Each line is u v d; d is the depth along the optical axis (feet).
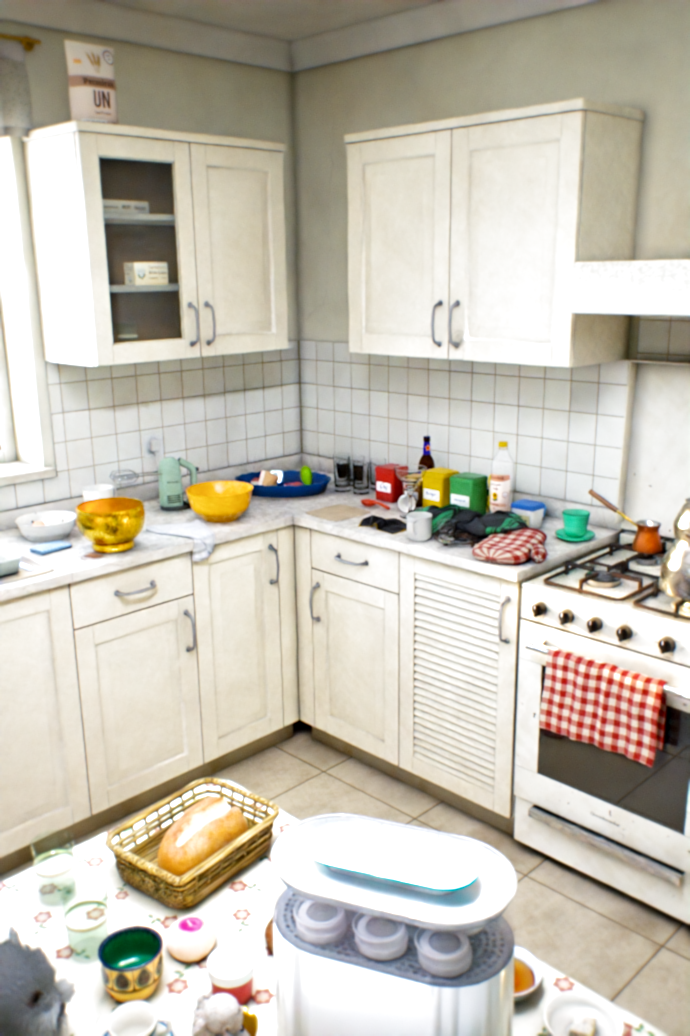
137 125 10.482
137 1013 3.956
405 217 9.683
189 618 9.853
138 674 9.514
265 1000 4.192
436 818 9.876
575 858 8.720
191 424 11.715
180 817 5.211
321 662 10.840
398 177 9.644
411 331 9.953
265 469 12.666
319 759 11.105
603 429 9.740
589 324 8.780
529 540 8.979
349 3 9.859
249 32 10.992
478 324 9.301
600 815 8.379
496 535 9.158
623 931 8.158
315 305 12.423
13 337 10.300
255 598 10.483
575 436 9.991
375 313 10.240
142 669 9.539
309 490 11.342
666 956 7.857
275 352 12.484
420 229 9.576
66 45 9.180
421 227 9.562
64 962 4.442
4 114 9.311
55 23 9.563
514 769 9.148
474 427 10.923
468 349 9.444
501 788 9.242
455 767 9.650
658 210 8.893
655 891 8.163
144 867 4.771
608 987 7.527
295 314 12.648
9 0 9.135
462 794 9.643
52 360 10.051
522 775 8.935
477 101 10.055
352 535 9.926
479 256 9.132
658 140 8.760
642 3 8.614
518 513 9.808
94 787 9.371
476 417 10.873
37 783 8.896
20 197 9.683
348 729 10.736
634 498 9.501
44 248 9.703
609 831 8.343
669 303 7.425
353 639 10.370
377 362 11.804
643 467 9.381
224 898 4.879
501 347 9.158
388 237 9.897
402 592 9.676
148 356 9.848
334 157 11.665
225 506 10.123
